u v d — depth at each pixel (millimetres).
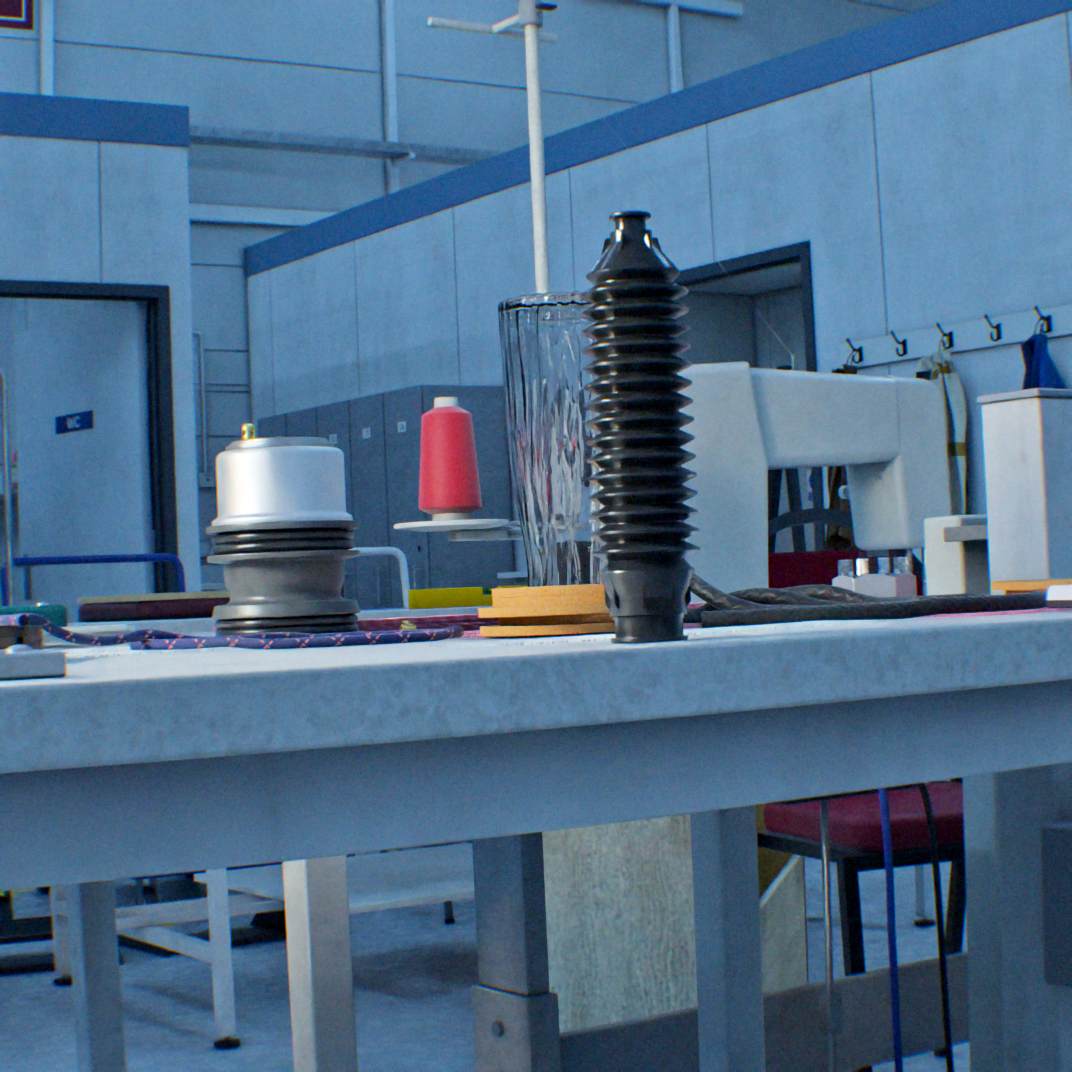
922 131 7556
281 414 10727
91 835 744
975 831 1758
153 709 719
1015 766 1016
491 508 9788
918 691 928
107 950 2075
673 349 896
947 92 7441
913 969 2224
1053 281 7058
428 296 10447
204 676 732
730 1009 1663
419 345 10529
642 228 905
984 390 7347
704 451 2176
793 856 4123
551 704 815
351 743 764
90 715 706
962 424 7359
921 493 2369
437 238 10364
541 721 812
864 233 7834
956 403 7373
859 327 7875
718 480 2185
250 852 780
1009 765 1014
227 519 1200
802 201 8119
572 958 3466
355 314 11065
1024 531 1520
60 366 8939
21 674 733
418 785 823
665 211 8841
